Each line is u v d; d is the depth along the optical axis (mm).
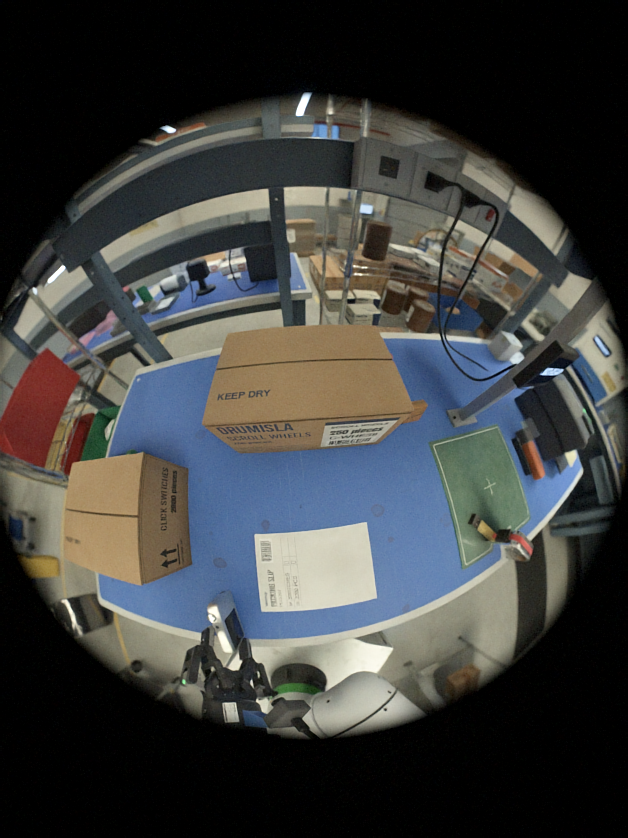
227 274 776
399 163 107
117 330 562
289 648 245
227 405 226
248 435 257
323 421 230
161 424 377
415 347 504
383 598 213
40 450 205
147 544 165
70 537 126
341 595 221
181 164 89
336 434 279
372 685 99
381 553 255
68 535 127
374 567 243
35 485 842
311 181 162
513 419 376
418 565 237
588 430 184
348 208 3395
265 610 206
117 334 578
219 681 70
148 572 144
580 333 568
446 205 154
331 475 326
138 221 142
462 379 445
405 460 336
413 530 270
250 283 687
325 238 675
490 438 348
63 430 559
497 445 337
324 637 183
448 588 205
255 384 242
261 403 227
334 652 237
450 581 211
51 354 244
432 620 625
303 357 266
